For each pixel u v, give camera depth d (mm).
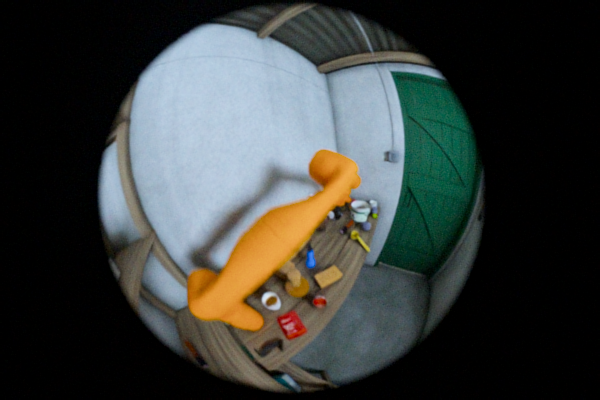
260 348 151
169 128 182
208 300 111
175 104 162
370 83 474
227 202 395
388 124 560
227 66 219
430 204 513
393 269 896
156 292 133
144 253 94
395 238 856
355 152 860
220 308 120
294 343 177
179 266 255
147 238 137
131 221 112
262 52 273
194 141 262
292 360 284
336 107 785
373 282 871
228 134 342
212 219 359
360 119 702
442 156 322
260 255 156
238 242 169
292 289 361
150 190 176
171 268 199
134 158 105
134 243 101
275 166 526
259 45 237
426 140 402
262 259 156
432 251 499
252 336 196
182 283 222
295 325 245
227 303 129
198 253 321
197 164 290
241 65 255
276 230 169
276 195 563
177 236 260
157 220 201
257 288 410
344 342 379
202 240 334
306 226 186
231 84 274
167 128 176
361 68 431
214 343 117
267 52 288
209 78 202
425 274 537
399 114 456
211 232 360
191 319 177
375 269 1013
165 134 178
